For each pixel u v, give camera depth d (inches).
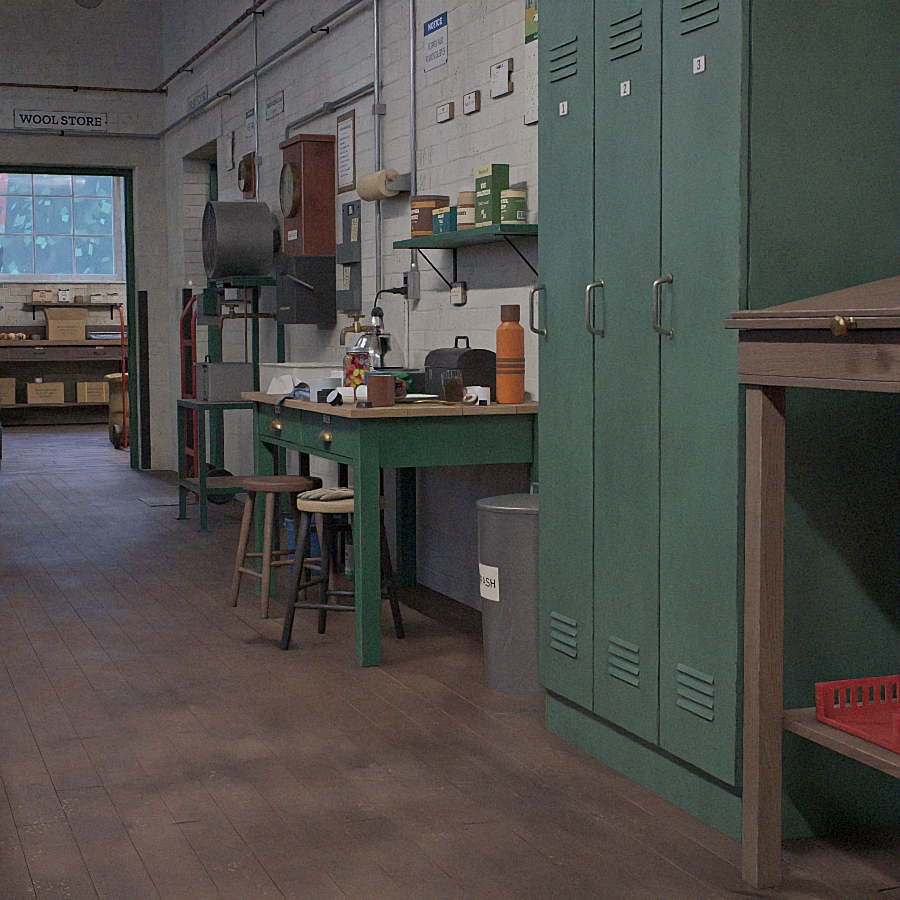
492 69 200.29
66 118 413.78
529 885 108.05
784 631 115.61
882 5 114.70
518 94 194.16
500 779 133.38
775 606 105.75
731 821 117.47
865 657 118.28
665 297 122.85
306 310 270.92
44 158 412.50
